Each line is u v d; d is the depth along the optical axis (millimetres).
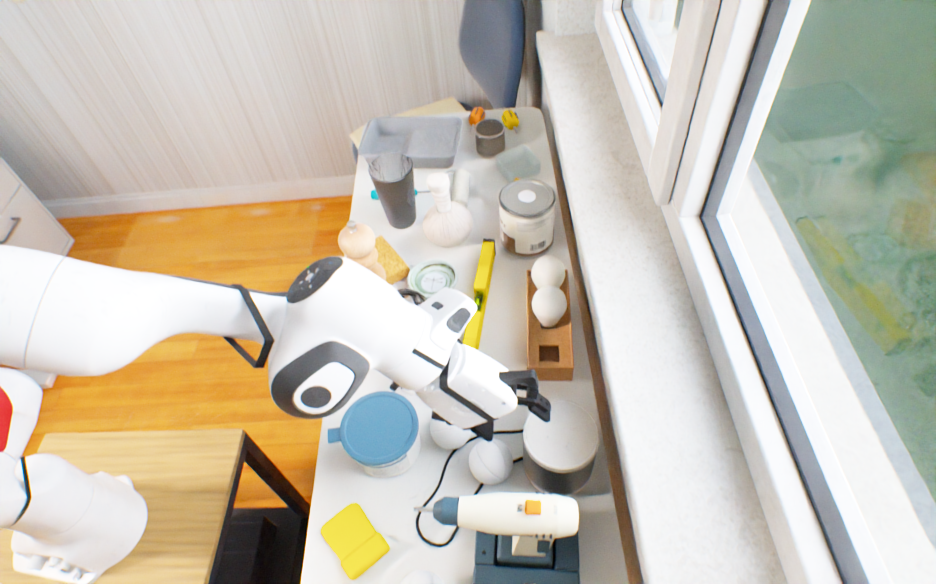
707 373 731
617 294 819
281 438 1784
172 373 1964
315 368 602
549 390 977
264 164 2339
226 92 2081
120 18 1861
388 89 2092
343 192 2449
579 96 1122
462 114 1483
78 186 2398
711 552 600
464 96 2124
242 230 2377
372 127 1417
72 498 891
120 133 2202
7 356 510
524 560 766
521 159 1355
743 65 646
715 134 720
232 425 1824
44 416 1896
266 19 1878
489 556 783
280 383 612
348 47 1962
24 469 807
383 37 1939
